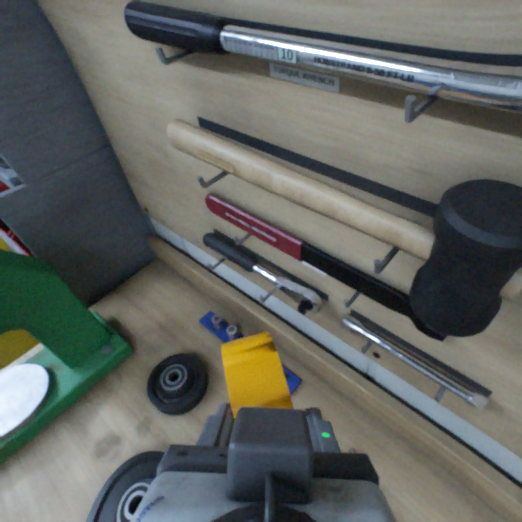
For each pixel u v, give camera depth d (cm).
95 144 56.9
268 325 55.9
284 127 29.6
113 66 41.9
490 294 20.3
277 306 57.0
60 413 54.1
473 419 37.0
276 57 22.7
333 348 52.7
